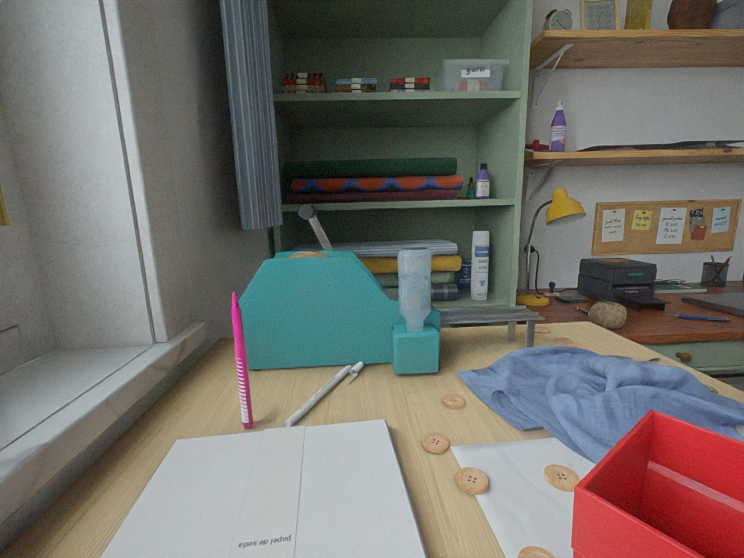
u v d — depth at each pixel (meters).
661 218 1.524
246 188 0.643
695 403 0.310
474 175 1.428
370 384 0.428
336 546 0.209
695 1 1.188
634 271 1.240
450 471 0.282
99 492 0.271
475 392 0.400
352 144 1.379
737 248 1.584
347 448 0.296
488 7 1.131
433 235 1.467
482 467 0.284
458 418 0.353
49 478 0.255
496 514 0.241
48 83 0.381
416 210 1.443
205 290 0.612
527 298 1.302
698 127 1.469
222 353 0.537
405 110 1.149
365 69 1.329
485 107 1.141
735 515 0.147
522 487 0.263
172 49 0.526
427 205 1.097
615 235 1.528
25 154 0.394
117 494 0.269
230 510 0.237
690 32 1.150
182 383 0.444
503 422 0.345
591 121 1.440
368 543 0.210
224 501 0.244
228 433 0.340
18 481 0.231
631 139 1.463
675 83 1.429
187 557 0.205
